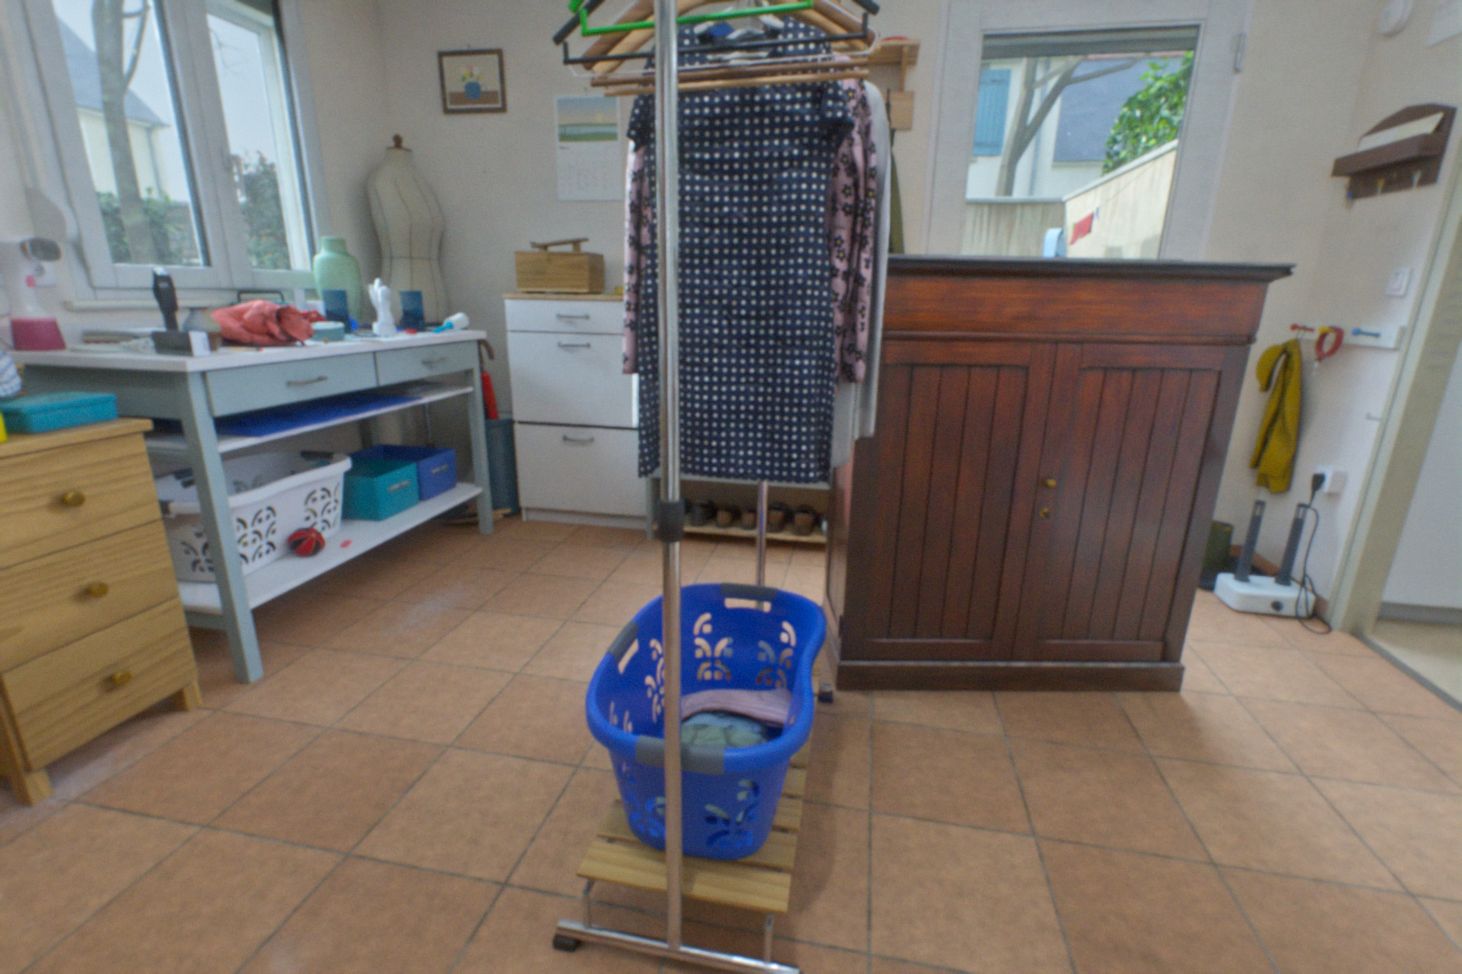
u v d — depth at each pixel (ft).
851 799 4.840
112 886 4.041
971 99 8.494
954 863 4.311
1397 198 7.060
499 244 10.225
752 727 4.446
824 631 4.588
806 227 3.698
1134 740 5.540
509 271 10.309
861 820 4.649
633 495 9.943
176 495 6.886
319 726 5.533
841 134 3.534
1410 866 4.350
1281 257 8.355
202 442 5.496
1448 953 3.773
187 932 3.764
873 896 4.065
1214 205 8.333
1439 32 6.648
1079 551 5.883
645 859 3.771
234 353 5.757
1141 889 4.146
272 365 6.040
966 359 5.385
